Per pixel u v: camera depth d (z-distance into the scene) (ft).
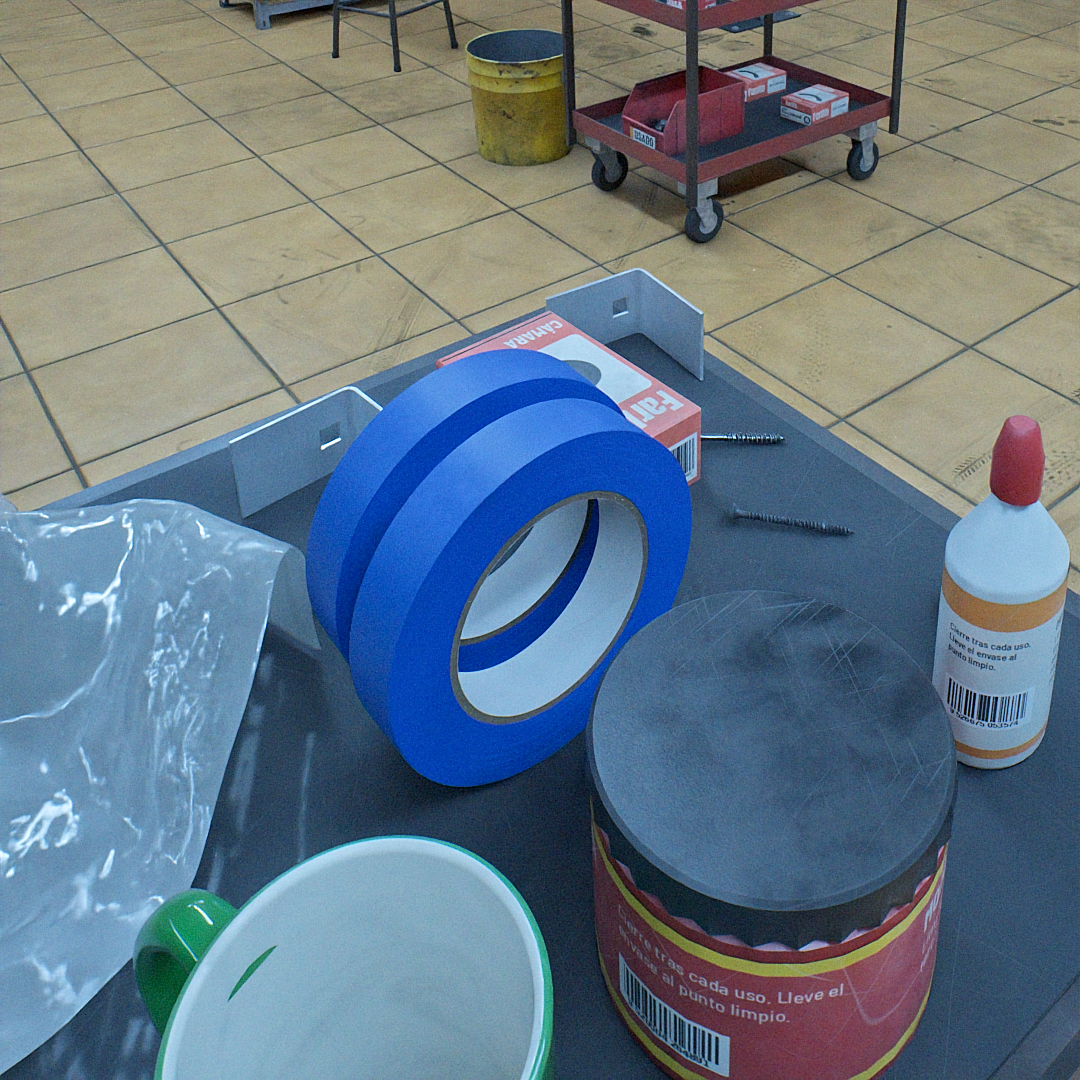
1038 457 1.205
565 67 8.658
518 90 9.245
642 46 12.449
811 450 1.825
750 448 1.831
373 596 1.150
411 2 14.139
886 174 9.300
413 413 1.273
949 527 1.667
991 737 1.275
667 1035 0.999
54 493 5.792
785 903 0.904
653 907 0.958
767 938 0.915
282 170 9.469
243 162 9.628
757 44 12.478
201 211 8.771
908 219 8.549
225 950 0.830
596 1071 1.023
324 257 8.075
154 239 8.349
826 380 6.646
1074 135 10.028
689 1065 0.995
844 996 0.948
